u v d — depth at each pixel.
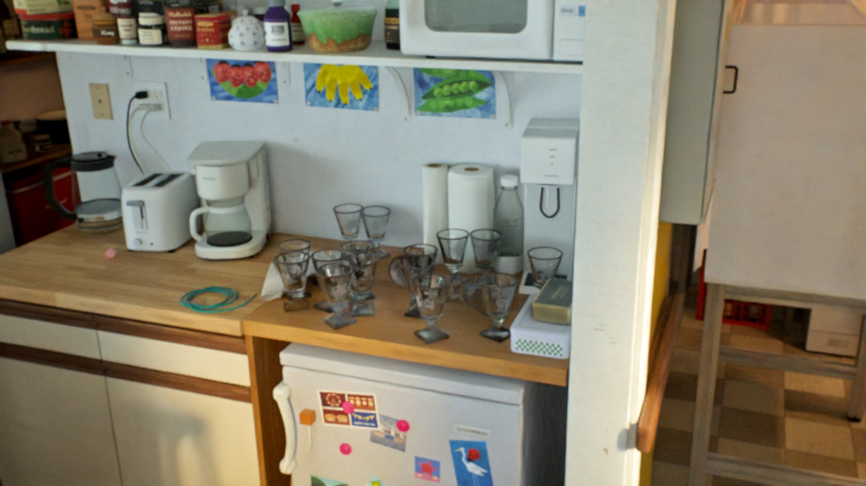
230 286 2.307
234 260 2.487
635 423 1.808
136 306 2.201
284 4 2.162
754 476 2.680
